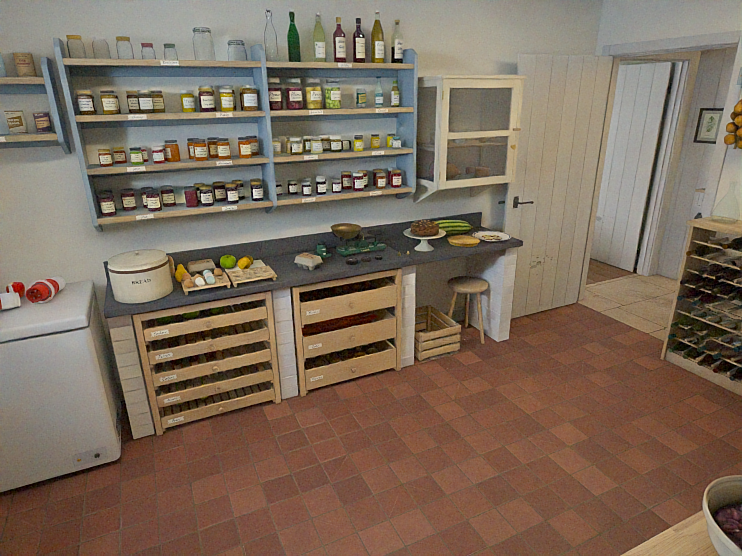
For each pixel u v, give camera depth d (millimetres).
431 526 2107
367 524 2121
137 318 2457
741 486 977
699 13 3071
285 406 2944
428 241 3413
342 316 2981
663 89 4449
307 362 3225
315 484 2345
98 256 2724
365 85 3077
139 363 2560
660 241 4885
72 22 2354
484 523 2117
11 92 2321
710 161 4362
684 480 2337
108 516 2182
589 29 3690
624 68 4761
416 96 2998
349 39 2945
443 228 3460
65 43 2367
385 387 3124
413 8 3055
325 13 2839
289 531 2092
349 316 3249
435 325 3774
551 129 3589
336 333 3001
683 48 3192
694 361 3217
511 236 3749
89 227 2660
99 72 2445
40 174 2489
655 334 3754
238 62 2513
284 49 2804
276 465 2471
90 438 2372
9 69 2308
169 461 2510
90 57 2427
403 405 2937
